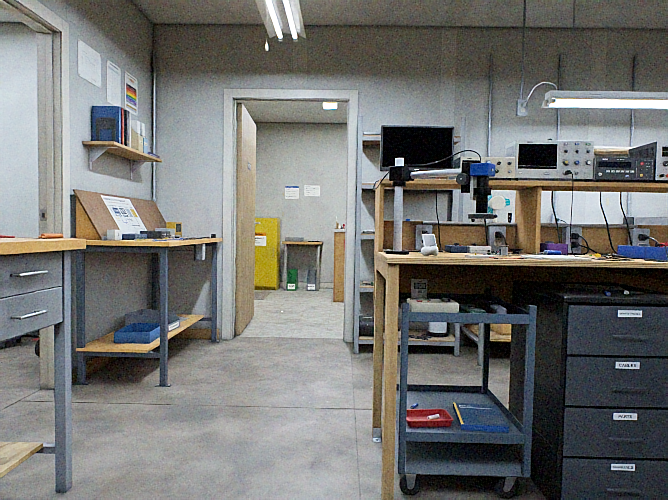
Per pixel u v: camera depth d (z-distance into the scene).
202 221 4.133
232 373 3.205
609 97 3.421
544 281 2.131
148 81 3.997
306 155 7.788
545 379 1.782
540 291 1.842
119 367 3.295
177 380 3.039
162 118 4.100
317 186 7.805
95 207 2.996
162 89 4.090
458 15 3.811
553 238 2.262
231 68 4.072
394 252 1.826
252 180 4.951
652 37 4.000
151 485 1.804
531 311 1.684
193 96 4.088
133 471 1.905
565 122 4.043
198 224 4.135
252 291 5.089
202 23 4.048
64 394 1.730
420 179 2.003
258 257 7.459
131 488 1.781
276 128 7.778
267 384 2.992
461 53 4.033
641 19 3.827
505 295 2.278
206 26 4.060
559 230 2.260
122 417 2.438
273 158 7.800
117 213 3.252
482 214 1.650
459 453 1.878
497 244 2.229
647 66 4.011
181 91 4.088
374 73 4.053
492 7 3.667
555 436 1.691
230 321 4.160
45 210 2.792
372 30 4.037
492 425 1.803
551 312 1.742
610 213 4.070
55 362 1.725
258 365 3.402
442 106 4.054
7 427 2.295
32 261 1.539
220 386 2.939
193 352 3.722
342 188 7.802
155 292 4.054
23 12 2.497
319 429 2.335
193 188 4.122
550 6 3.634
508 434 1.708
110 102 3.353
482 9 3.703
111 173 3.391
